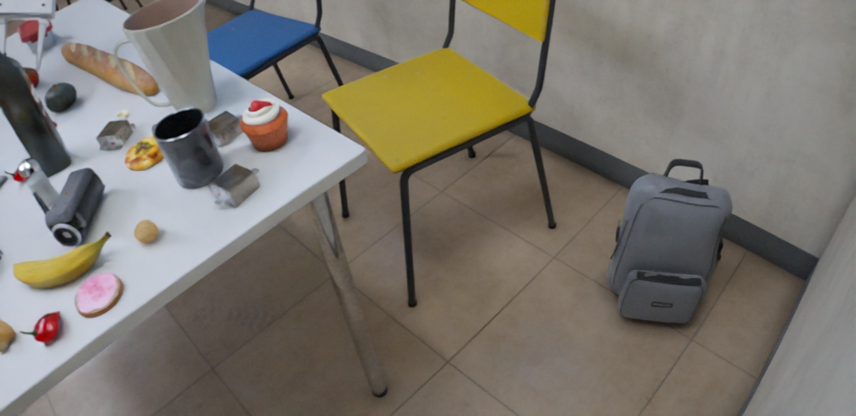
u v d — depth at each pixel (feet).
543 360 4.388
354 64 8.219
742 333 4.314
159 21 2.885
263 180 2.558
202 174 2.519
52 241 2.405
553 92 5.743
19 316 2.073
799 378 2.014
